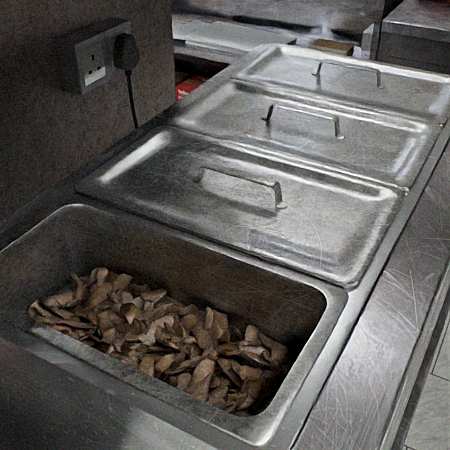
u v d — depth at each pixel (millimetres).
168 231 574
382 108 795
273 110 799
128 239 603
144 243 593
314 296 513
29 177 963
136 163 684
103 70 985
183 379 521
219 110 800
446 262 546
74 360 446
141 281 625
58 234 614
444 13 2046
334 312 484
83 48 927
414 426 1724
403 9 2084
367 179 646
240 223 587
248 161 687
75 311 598
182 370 525
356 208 609
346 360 451
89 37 936
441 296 663
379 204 614
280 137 736
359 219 593
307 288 513
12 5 832
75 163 1057
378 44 2245
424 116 775
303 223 587
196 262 568
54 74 945
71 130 1021
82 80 947
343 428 402
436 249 562
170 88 1265
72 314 590
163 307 589
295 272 524
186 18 3065
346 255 546
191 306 588
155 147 715
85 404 453
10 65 860
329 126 760
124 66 996
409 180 645
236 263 542
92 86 973
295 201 619
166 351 557
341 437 397
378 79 854
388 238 569
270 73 907
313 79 887
